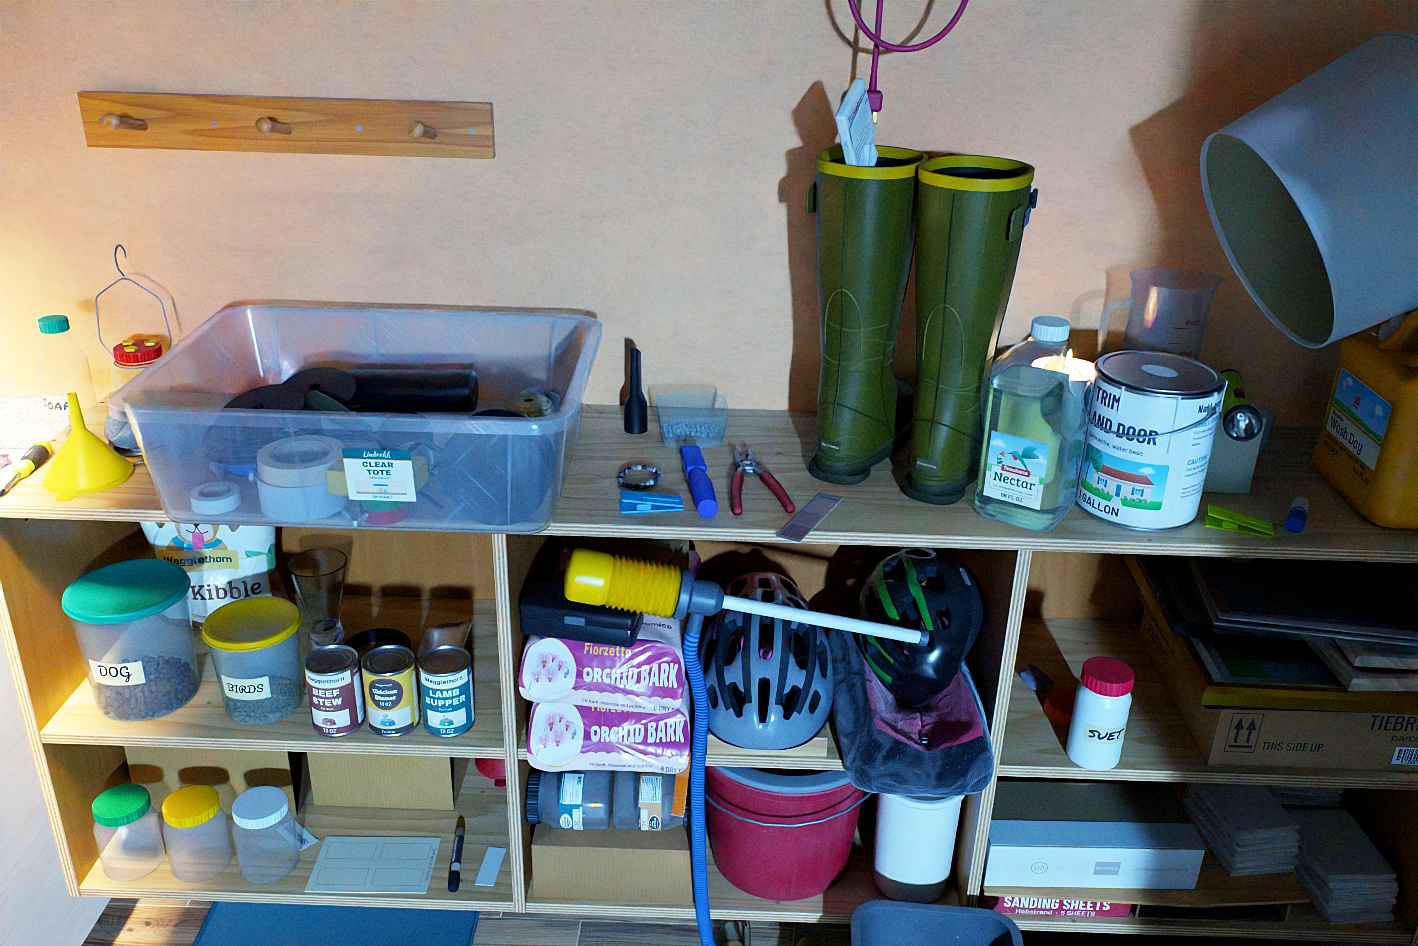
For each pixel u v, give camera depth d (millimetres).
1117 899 1878
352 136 1816
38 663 1785
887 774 1686
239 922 2309
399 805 2097
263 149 1828
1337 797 2060
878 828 1921
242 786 2049
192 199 1880
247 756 2022
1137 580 1980
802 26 1753
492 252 1904
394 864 1979
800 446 1871
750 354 1965
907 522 1649
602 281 1920
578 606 1710
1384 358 1661
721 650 1778
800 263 1900
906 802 1843
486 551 2122
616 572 1656
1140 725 1873
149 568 1854
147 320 1965
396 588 2158
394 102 1794
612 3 1746
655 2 1744
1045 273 1898
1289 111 1450
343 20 1765
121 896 1925
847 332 1666
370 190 1868
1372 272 1412
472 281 1925
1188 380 1602
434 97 1807
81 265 1929
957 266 1555
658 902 1920
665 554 1783
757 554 2112
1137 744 1830
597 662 1725
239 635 1766
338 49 1782
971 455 1705
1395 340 1687
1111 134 1807
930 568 1840
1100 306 1918
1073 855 1870
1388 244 1396
